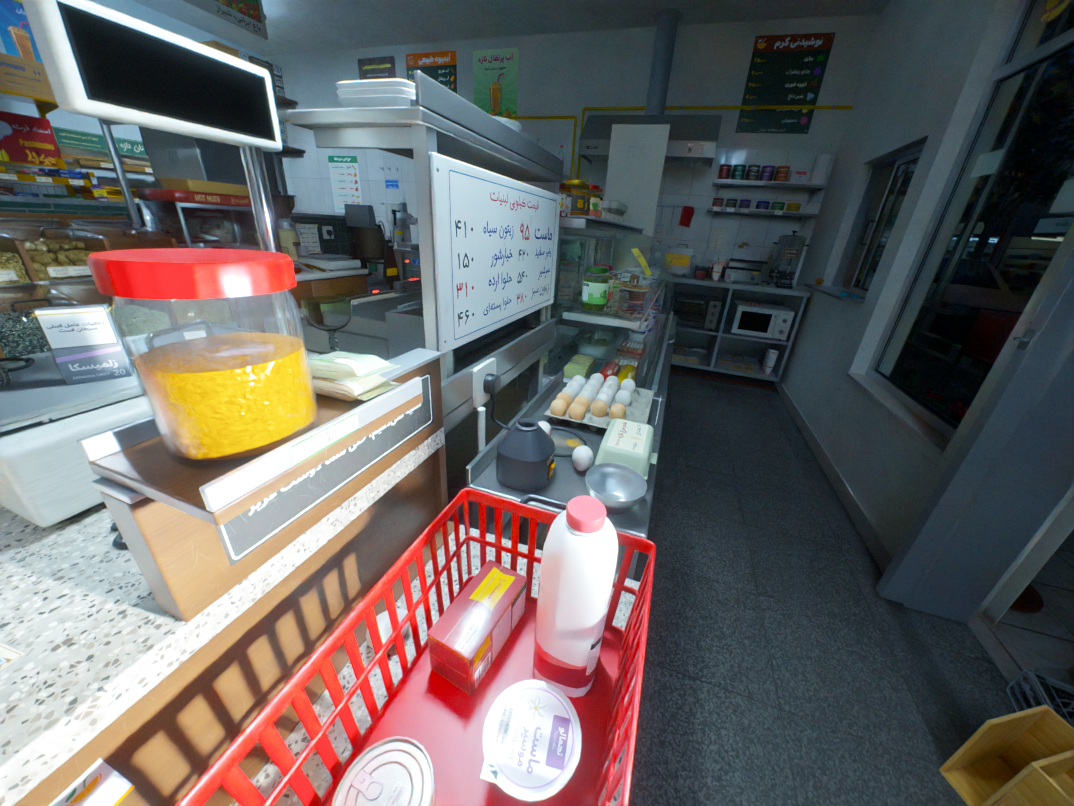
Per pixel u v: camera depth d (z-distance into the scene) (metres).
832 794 0.900
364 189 4.641
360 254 2.727
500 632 0.468
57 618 0.295
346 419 0.310
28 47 2.873
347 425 0.312
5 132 2.740
